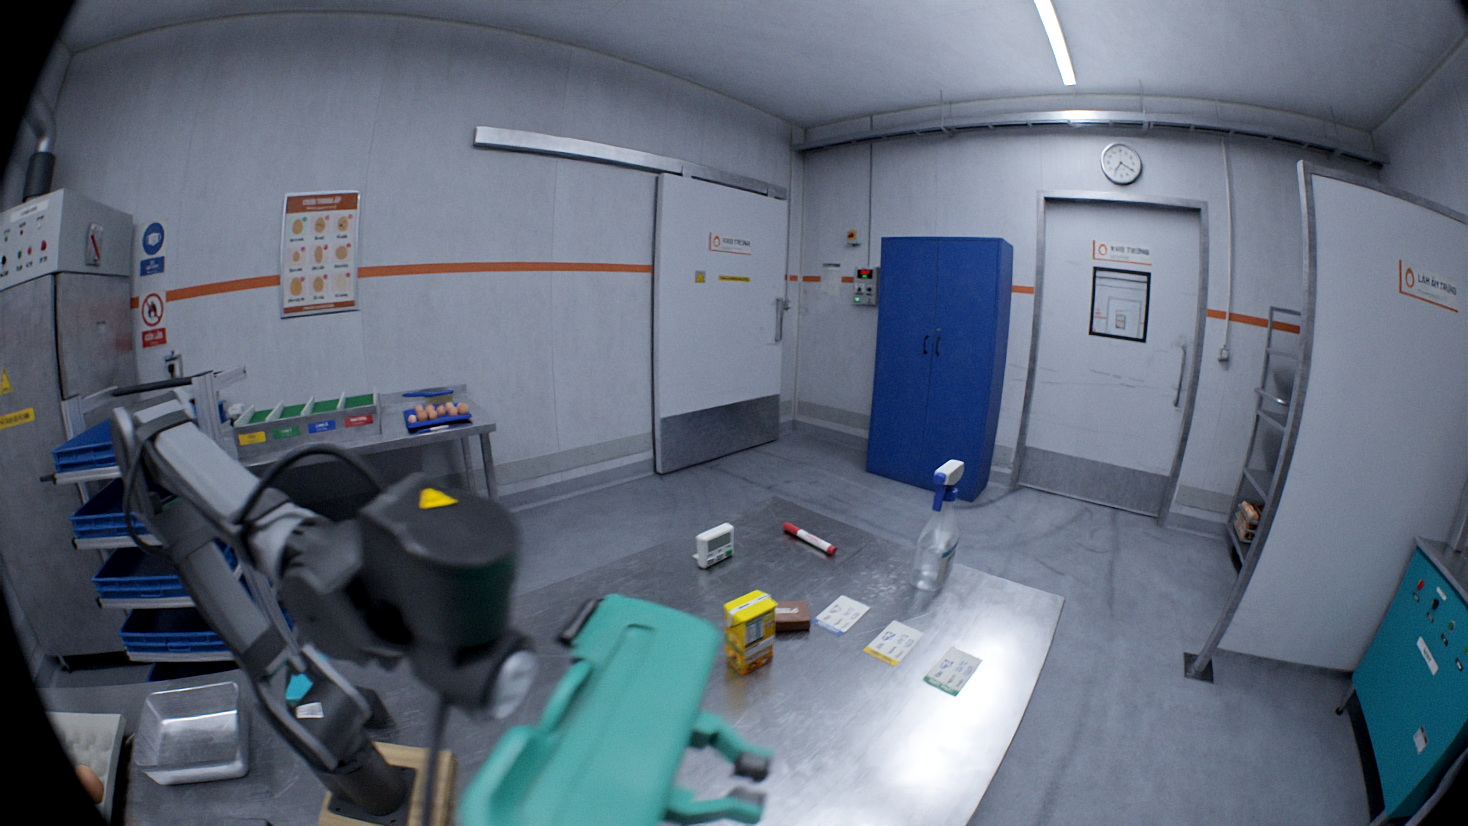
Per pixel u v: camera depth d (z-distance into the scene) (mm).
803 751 399
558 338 2615
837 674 524
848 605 674
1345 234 592
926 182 3260
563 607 619
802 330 4307
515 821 99
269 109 999
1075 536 2336
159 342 756
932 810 304
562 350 2649
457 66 1736
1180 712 902
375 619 147
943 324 2918
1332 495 704
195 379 499
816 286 4132
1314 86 825
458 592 145
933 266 2906
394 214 1729
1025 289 2879
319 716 173
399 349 1889
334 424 1250
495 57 1881
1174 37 1262
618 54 2419
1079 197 2485
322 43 1088
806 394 4370
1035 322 2860
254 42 755
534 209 2336
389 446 1358
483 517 178
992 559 2190
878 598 692
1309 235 713
